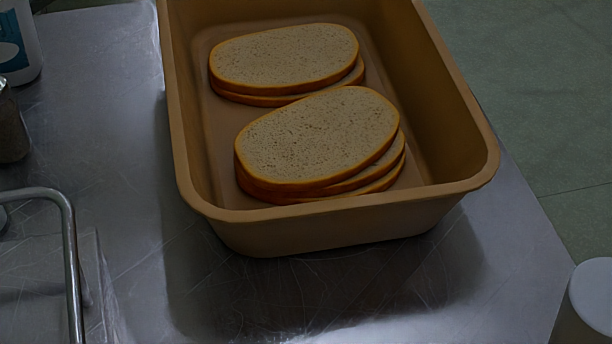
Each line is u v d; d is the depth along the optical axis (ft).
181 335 1.750
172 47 2.046
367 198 1.698
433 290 1.867
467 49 7.037
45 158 2.118
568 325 1.462
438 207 1.821
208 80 2.352
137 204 2.017
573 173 5.985
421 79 2.172
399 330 1.785
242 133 2.039
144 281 1.849
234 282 1.860
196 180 1.801
